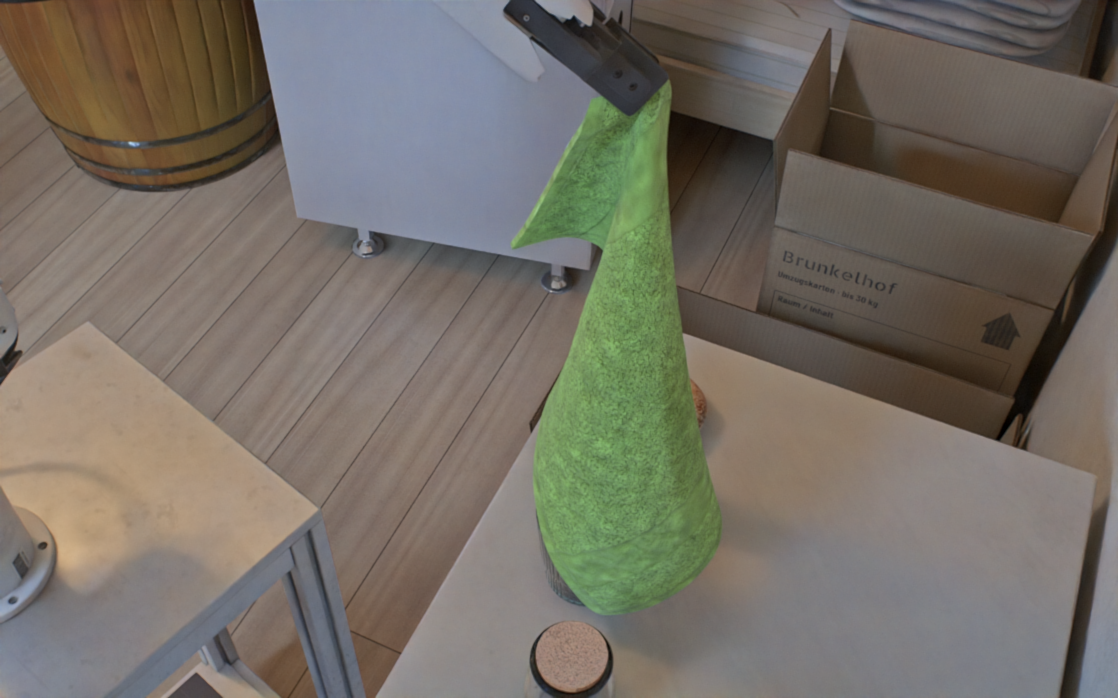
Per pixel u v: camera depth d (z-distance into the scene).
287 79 2.184
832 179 1.574
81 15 2.250
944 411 1.756
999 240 1.537
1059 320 1.804
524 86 2.070
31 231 2.570
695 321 1.850
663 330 0.733
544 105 2.091
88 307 2.425
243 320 2.412
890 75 1.805
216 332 2.389
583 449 0.799
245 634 1.948
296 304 2.446
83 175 2.696
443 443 2.218
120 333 2.380
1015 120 1.771
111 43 2.299
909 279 1.660
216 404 2.266
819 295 1.751
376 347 2.373
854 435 1.074
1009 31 2.286
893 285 1.680
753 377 1.117
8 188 2.660
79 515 1.085
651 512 0.834
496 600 0.953
